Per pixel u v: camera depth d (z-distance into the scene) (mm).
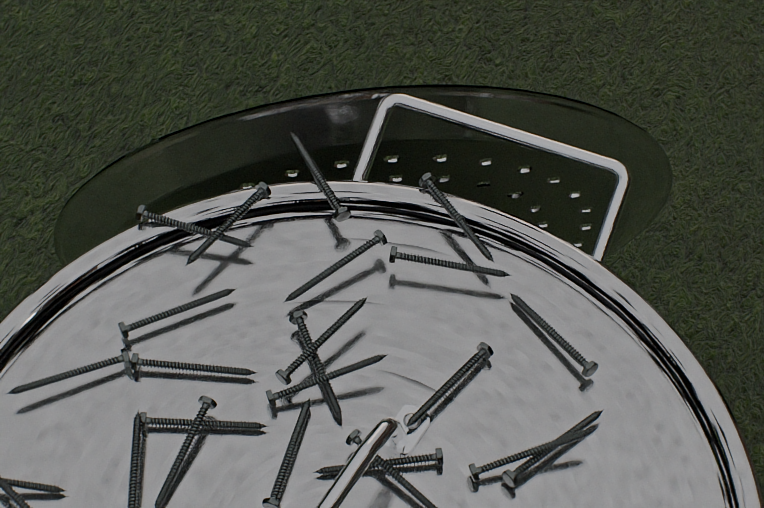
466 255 839
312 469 783
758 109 1229
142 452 787
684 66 1246
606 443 792
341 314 822
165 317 814
